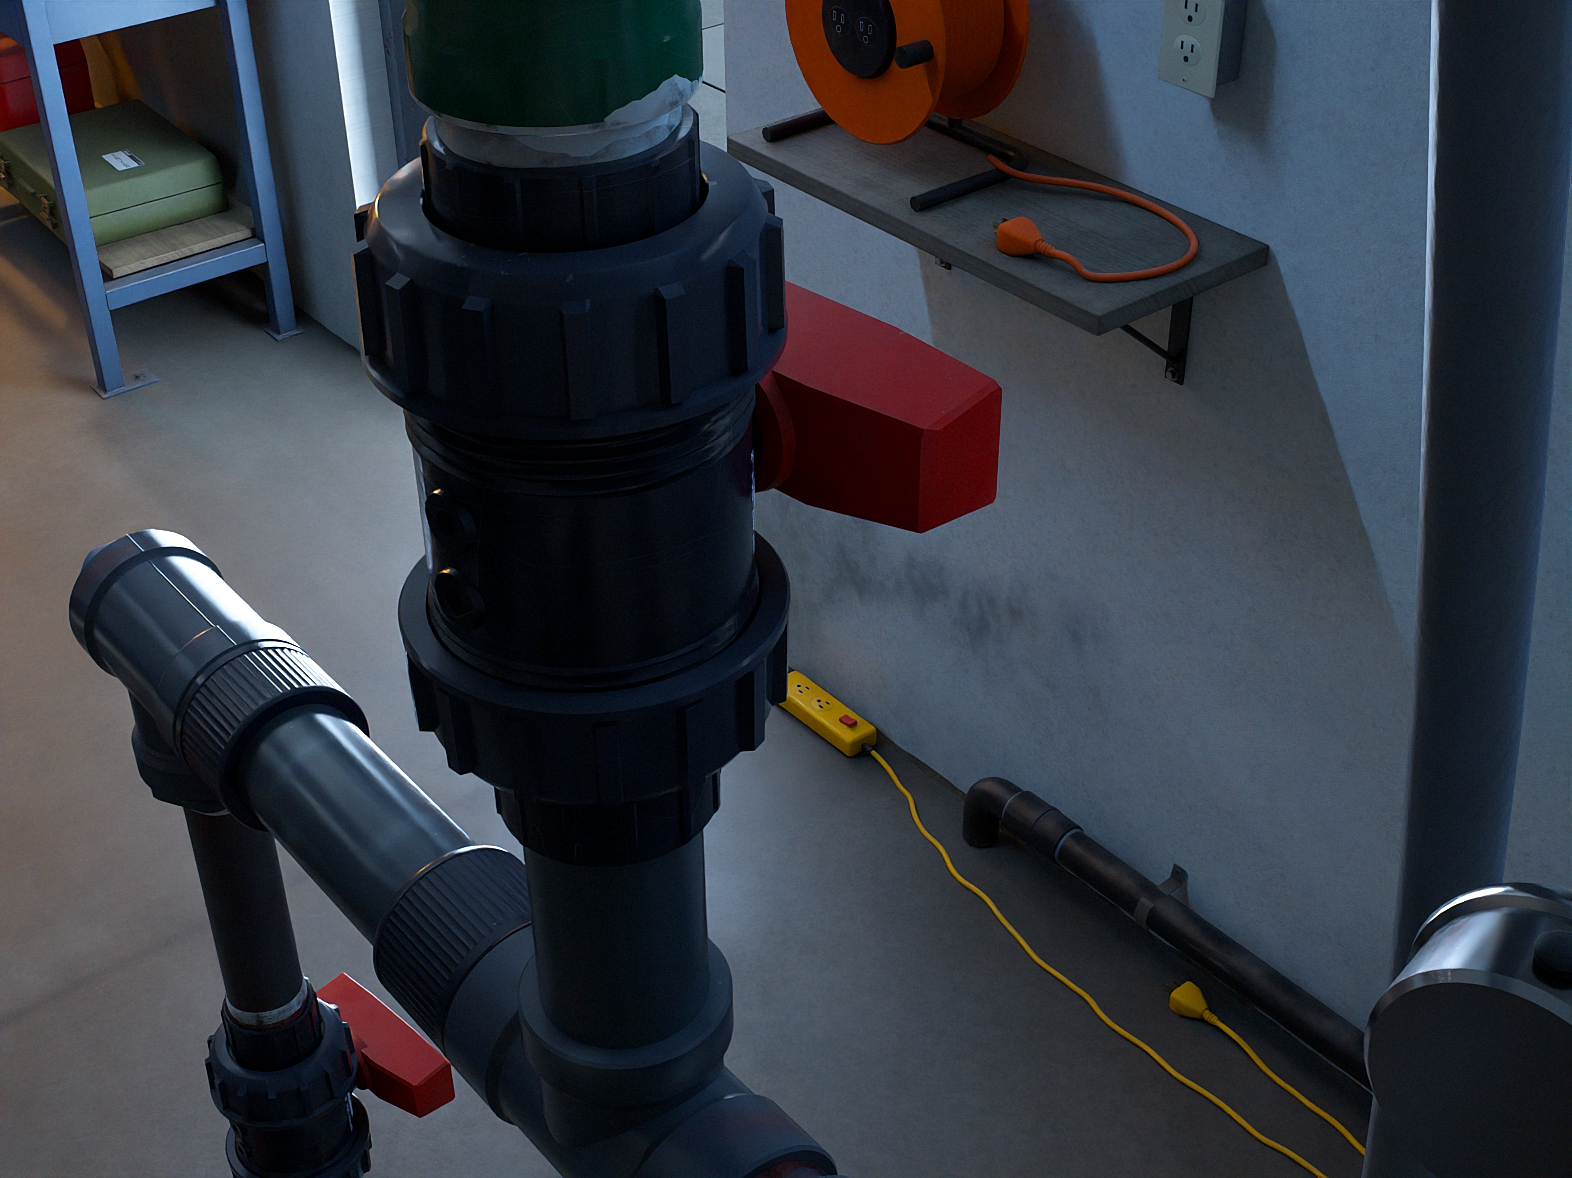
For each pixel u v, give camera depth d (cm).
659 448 54.8
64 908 260.2
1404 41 177.9
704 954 70.3
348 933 256.1
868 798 276.7
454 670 59.3
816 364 62.5
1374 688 209.2
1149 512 226.6
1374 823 216.3
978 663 262.9
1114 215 204.2
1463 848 47.8
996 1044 239.8
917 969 250.0
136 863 267.2
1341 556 206.2
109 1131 229.9
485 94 50.0
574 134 50.5
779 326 56.5
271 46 366.0
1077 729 251.5
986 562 253.7
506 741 59.6
